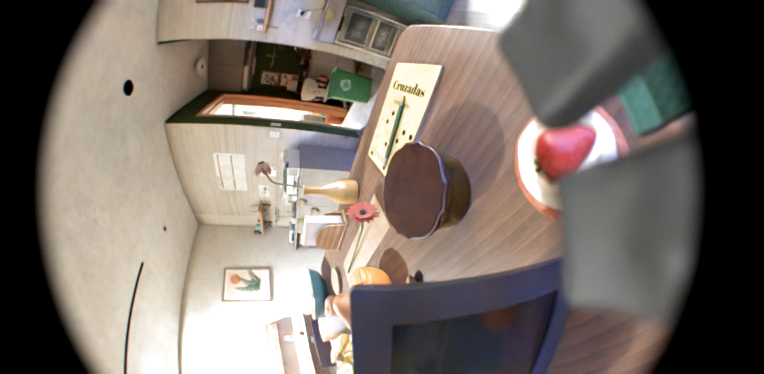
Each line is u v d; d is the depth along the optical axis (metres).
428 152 0.178
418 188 0.190
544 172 0.073
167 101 1.179
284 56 2.486
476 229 0.176
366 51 1.508
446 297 0.081
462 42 0.180
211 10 0.794
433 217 0.169
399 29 1.469
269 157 2.069
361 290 0.082
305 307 2.163
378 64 1.703
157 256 1.144
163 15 0.566
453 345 0.080
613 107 0.055
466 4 0.825
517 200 0.137
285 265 2.511
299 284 2.379
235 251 2.324
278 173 2.270
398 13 1.234
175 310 1.235
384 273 0.322
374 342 0.079
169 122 1.278
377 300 0.081
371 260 0.392
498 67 0.144
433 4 0.922
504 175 0.150
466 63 0.180
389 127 0.334
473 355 0.079
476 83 0.172
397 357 0.080
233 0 0.816
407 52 0.289
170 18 0.629
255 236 2.649
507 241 0.143
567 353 0.065
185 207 1.878
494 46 0.142
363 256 0.429
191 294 1.577
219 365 1.157
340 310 0.418
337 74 1.981
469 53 0.174
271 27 1.137
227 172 1.977
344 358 0.347
